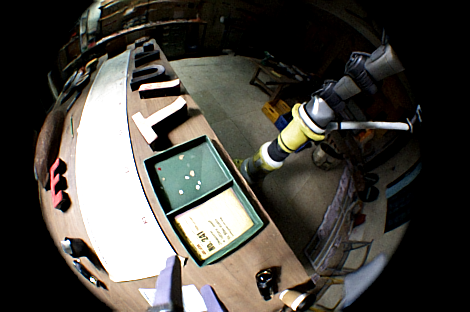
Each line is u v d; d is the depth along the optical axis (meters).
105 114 0.278
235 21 1.924
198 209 0.242
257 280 0.163
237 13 1.933
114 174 0.217
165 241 0.189
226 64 2.309
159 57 0.515
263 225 0.239
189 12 1.490
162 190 0.243
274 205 1.109
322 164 1.470
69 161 0.160
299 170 1.405
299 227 1.035
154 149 0.279
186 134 0.331
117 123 0.279
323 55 5.225
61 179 0.106
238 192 0.281
